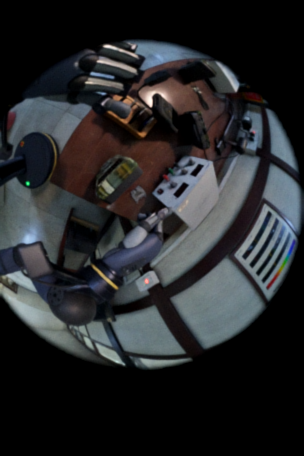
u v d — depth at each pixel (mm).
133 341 260
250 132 241
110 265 116
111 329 436
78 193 255
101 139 207
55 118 498
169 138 266
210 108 226
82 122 164
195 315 234
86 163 224
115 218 1284
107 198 163
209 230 438
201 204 289
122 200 323
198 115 166
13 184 533
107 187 149
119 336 349
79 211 1146
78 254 1517
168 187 297
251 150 273
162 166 312
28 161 435
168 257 553
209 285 297
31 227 902
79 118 625
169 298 400
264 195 218
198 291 319
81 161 216
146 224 152
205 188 256
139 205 359
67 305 50
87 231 1184
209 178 241
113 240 1107
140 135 207
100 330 498
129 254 126
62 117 533
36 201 818
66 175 216
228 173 424
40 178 568
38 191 785
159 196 308
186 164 283
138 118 182
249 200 286
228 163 446
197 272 368
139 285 511
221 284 255
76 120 624
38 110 309
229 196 403
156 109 138
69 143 179
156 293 453
